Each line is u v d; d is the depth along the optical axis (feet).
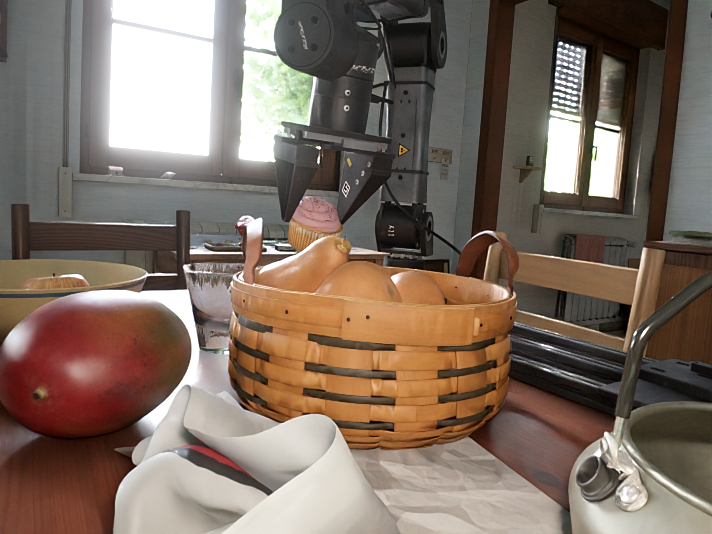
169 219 7.732
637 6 12.789
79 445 1.129
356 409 1.145
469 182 10.362
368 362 1.135
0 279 2.067
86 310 1.097
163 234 3.992
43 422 1.019
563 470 1.155
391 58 2.234
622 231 13.970
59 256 7.020
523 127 11.426
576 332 3.031
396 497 1.005
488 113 9.879
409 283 1.541
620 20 12.486
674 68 6.968
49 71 6.668
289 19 1.493
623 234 14.013
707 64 6.629
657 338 5.798
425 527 0.913
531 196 11.847
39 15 6.521
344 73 1.635
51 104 6.732
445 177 10.347
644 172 14.186
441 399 1.174
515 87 11.142
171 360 1.185
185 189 7.798
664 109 7.099
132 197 7.419
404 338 1.113
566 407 1.546
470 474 1.111
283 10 1.493
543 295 12.529
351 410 1.147
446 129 10.285
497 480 1.091
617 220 13.779
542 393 1.658
